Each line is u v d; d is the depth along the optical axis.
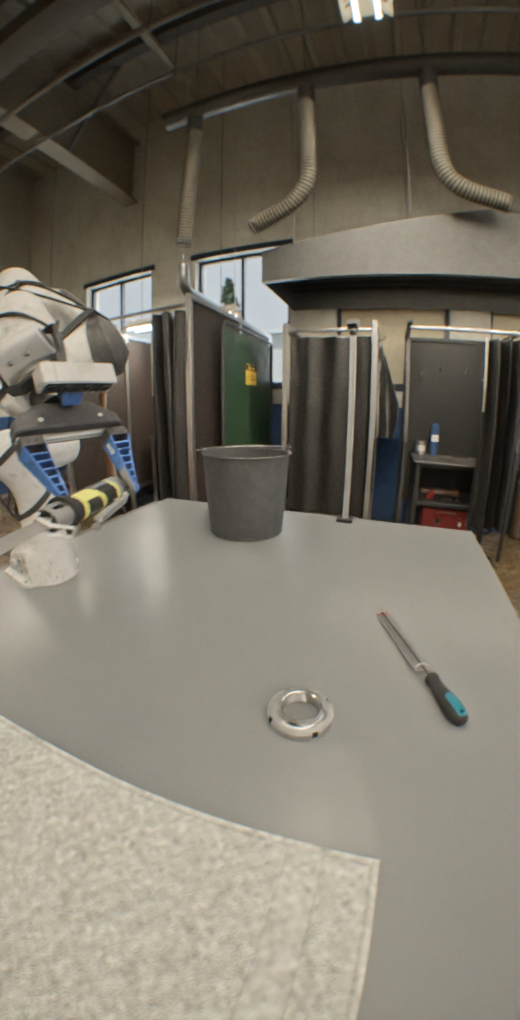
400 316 3.251
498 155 2.289
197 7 1.205
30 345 0.327
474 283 2.598
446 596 0.777
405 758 0.387
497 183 2.396
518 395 2.262
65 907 0.209
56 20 1.249
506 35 1.585
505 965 0.148
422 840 0.280
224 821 0.315
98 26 1.775
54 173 4.037
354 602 0.773
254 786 0.363
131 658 0.587
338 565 0.959
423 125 2.439
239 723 0.459
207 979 0.167
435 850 0.267
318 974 0.170
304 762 0.395
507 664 0.533
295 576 0.900
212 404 2.681
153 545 1.096
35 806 0.305
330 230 3.134
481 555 0.993
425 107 1.577
